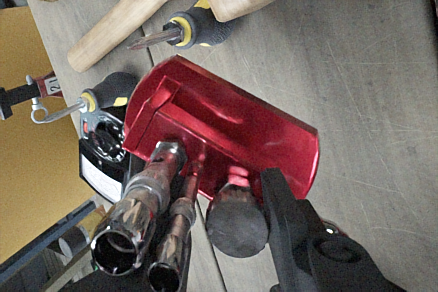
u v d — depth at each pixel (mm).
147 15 278
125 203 79
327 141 238
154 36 193
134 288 70
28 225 1045
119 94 328
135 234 70
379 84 206
